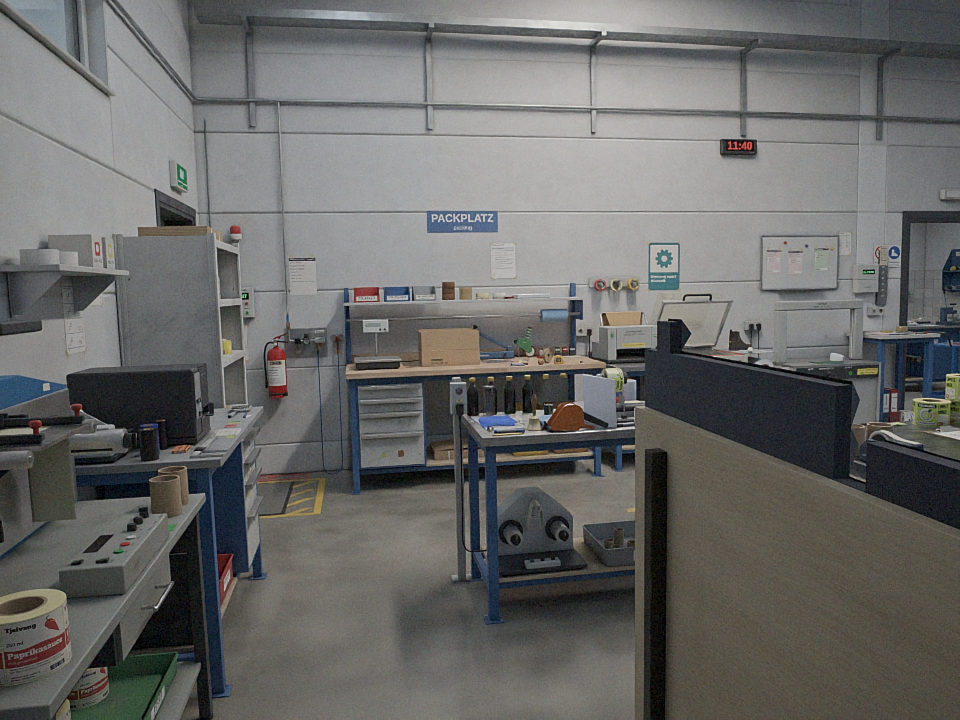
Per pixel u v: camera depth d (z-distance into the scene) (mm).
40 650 1256
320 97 5632
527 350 6002
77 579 1590
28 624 1240
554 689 2611
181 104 5095
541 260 6085
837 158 6504
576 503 4879
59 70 2927
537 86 5939
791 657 799
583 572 3274
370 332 5589
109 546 1732
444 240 5919
